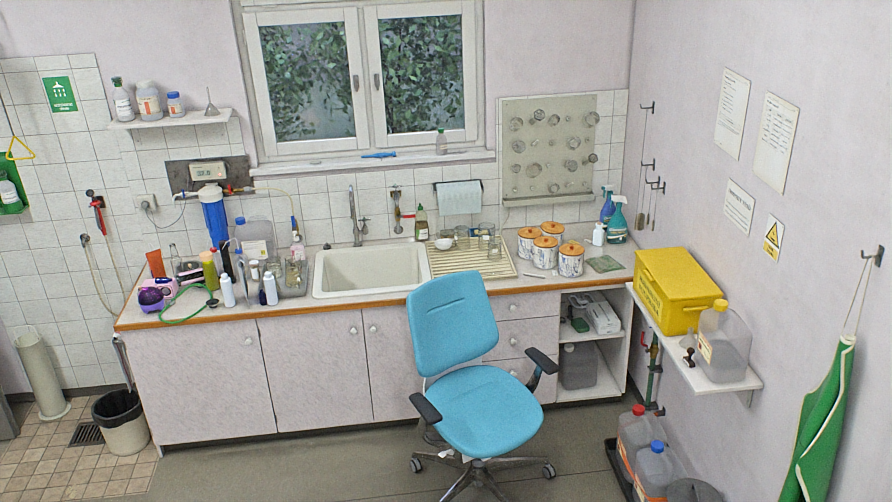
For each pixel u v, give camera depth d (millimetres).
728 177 2805
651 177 3601
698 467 3340
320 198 3894
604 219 3993
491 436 3137
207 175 3715
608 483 3564
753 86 2561
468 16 3591
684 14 3065
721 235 2906
